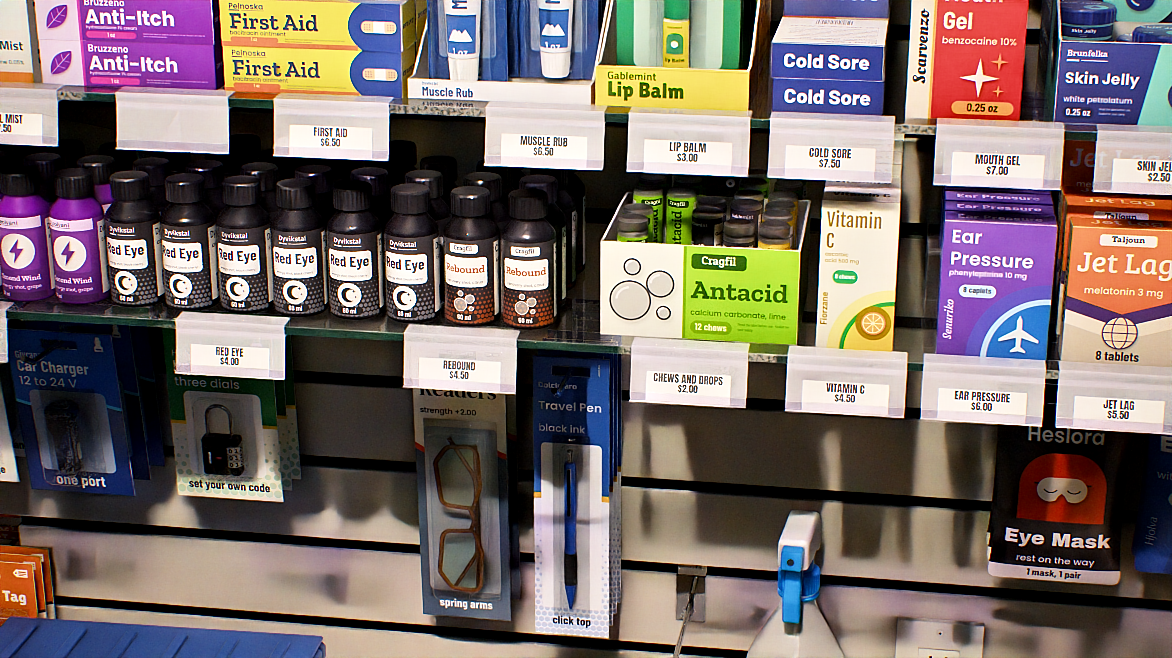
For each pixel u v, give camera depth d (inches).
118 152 54.18
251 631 64.95
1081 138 45.77
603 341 60.48
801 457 62.29
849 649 64.25
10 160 53.83
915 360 60.61
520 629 65.99
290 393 63.89
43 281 52.45
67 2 49.43
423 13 50.30
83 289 52.10
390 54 48.50
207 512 66.44
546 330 62.26
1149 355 47.93
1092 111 46.29
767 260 48.80
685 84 47.63
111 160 53.06
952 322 48.46
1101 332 47.91
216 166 52.46
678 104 47.82
